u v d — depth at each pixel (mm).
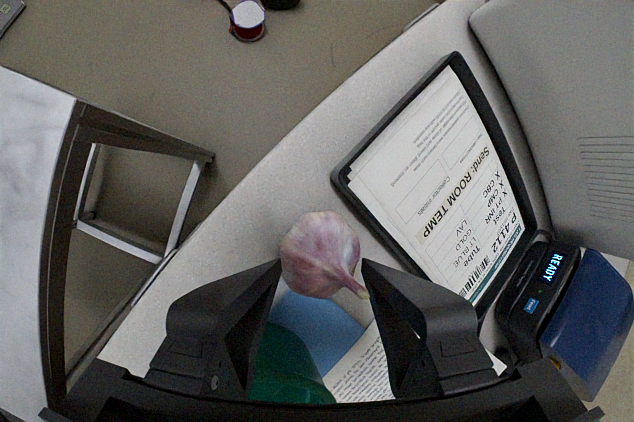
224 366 66
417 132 179
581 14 94
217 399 50
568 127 166
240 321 103
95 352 303
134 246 746
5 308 132
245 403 50
